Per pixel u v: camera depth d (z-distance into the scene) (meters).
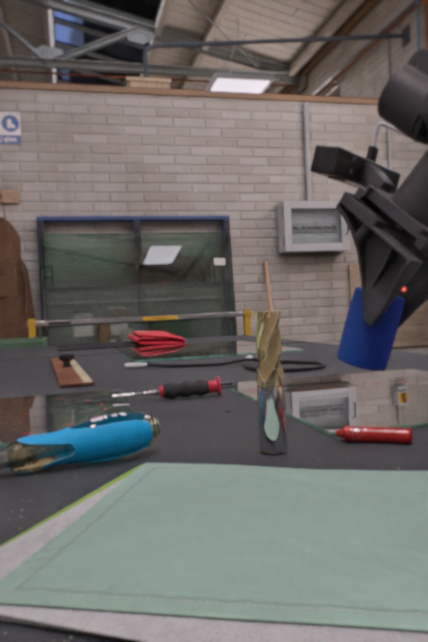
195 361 1.239
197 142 3.995
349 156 0.573
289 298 4.169
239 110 4.067
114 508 0.313
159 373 1.031
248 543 0.257
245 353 1.348
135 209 3.899
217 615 0.198
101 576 0.231
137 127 3.898
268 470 0.371
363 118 4.292
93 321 3.603
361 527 0.270
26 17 6.887
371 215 0.545
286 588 0.215
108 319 3.624
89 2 6.425
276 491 0.328
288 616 0.195
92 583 0.226
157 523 0.287
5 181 3.703
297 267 4.182
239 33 6.404
